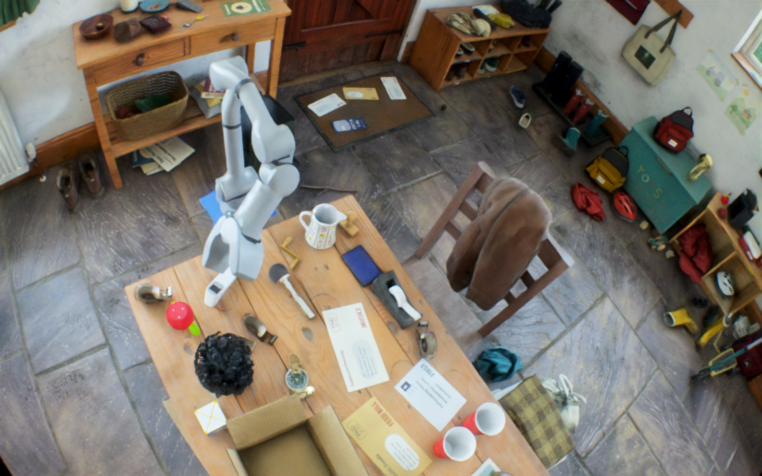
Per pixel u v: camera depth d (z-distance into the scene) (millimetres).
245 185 1185
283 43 2390
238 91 879
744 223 2388
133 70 1531
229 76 879
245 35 1753
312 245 1236
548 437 1456
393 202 2383
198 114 2061
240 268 853
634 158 2786
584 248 2579
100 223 1858
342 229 1299
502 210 1220
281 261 1192
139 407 1498
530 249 1190
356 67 2928
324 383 1044
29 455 1193
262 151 856
